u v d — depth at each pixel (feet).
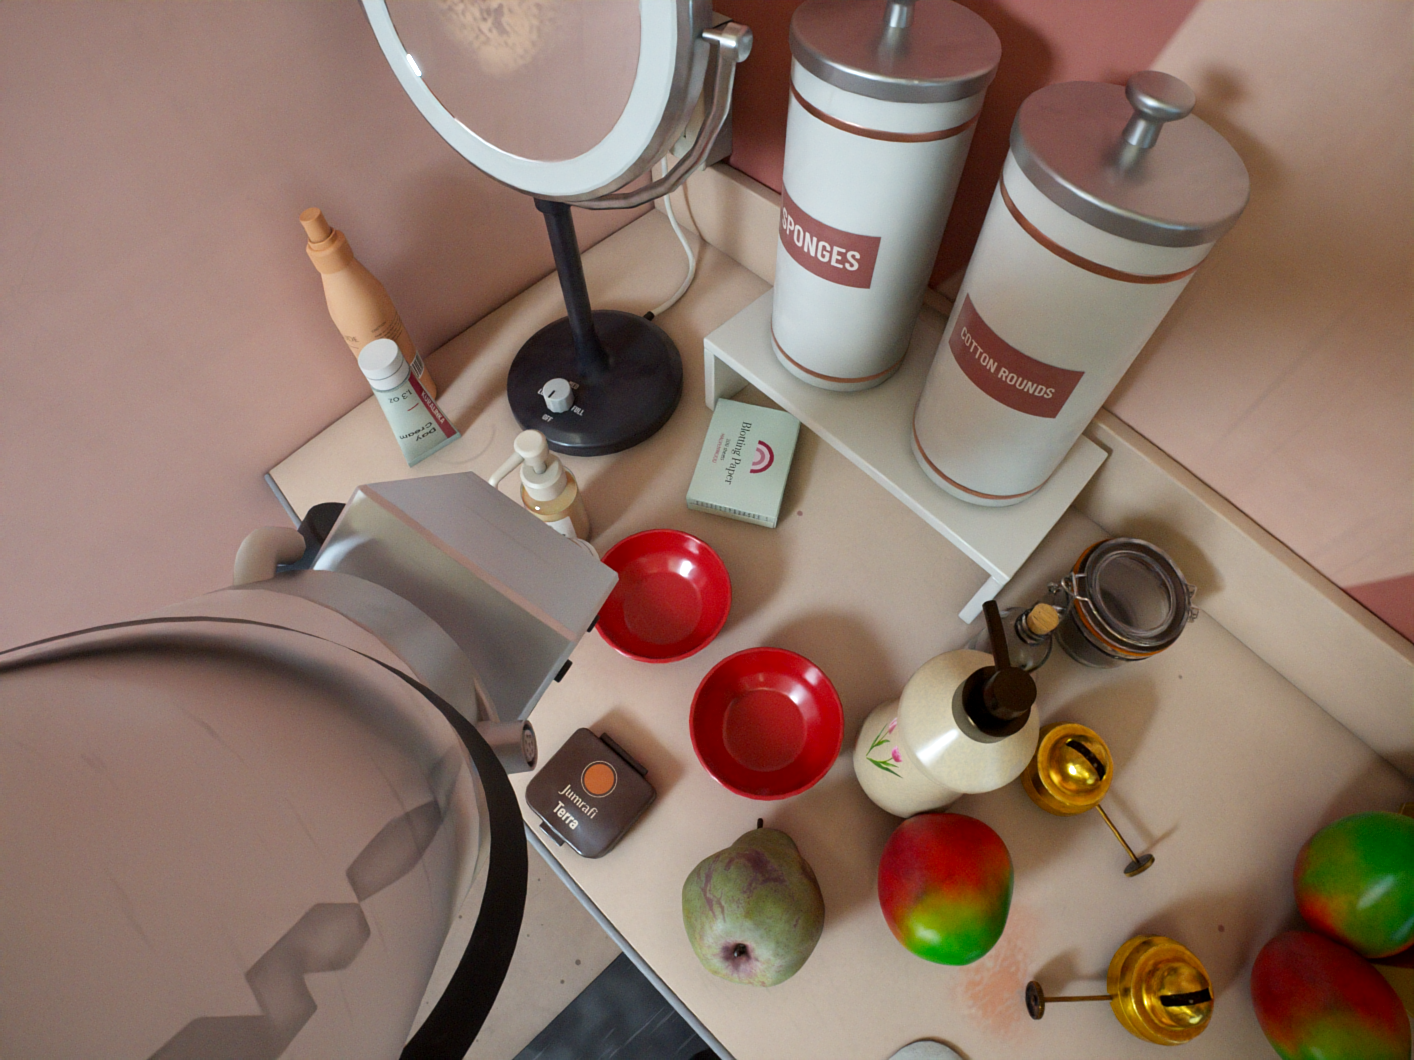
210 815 0.197
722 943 1.050
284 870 0.211
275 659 0.284
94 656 0.222
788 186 1.165
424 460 1.749
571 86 1.003
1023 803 1.321
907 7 0.900
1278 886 1.206
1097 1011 1.127
